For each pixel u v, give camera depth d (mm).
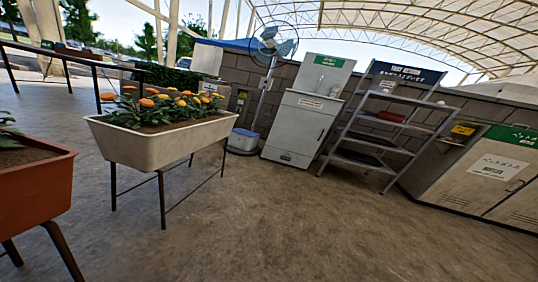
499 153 1136
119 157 540
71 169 323
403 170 1328
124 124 536
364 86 1787
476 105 1630
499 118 1628
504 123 1638
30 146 332
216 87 1679
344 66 1498
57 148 321
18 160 279
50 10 3145
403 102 1322
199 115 814
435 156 1404
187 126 646
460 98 1638
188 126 607
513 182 1184
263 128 2250
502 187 1213
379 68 1444
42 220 322
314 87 1623
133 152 508
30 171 266
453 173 1253
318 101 1314
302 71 1594
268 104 2108
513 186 1194
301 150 1510
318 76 1578
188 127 597
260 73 1986
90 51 2030
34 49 1688
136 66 2721
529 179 1154
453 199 1327
